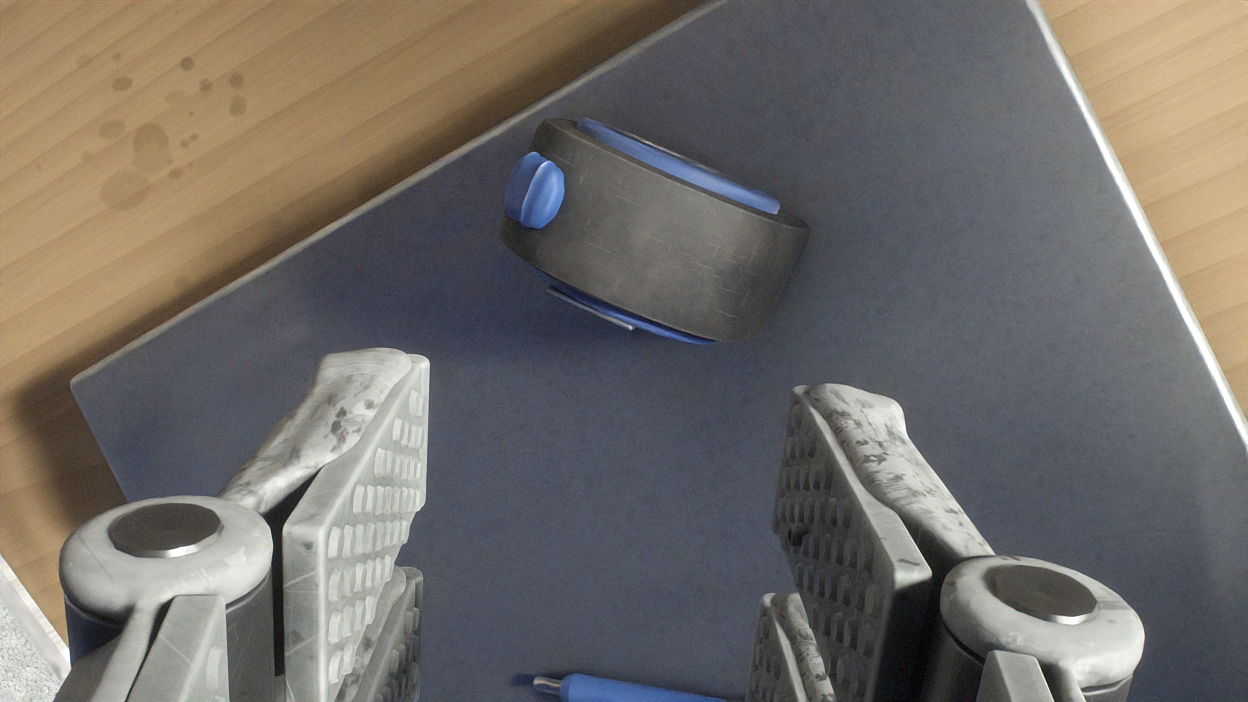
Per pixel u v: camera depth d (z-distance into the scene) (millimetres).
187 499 90
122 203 392
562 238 236
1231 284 305
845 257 286
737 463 301
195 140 381
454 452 322
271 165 375
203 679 72
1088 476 279
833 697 121
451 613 330
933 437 287
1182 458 272
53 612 426
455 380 319
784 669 127
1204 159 303
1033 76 269
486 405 318
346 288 324
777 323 293
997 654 80
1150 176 307
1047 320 276
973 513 287
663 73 291
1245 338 307
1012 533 285
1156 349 270
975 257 278
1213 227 305
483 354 316
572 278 236
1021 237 275
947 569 96
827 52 280
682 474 306
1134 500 277
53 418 413
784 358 294
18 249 406
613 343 305
